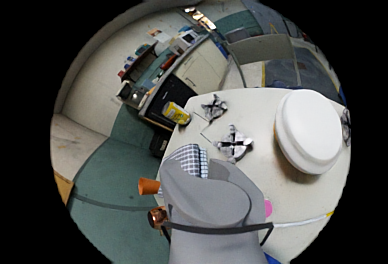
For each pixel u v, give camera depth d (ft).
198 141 0.956
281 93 0.482
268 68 2.785
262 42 0.636
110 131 2.718
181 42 2.507
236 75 4.186
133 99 2.372
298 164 0.216
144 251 0.272
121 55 1.734
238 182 0.217
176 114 1.017
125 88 1.880
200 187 0.194
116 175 1.258
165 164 0.320
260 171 0.481
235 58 1.235
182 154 0.703
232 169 0.296
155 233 0.626
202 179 0.228
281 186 0.350
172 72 2.459
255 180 0.482
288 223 0.187
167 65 2.487
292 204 0.244
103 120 2.345
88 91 1.270
